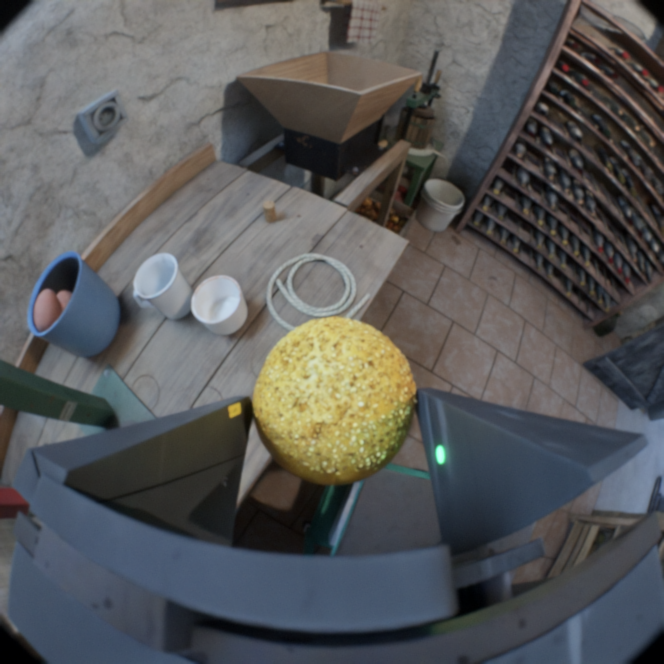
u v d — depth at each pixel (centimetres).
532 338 144.3
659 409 111.6
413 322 141.7
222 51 38.1
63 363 37.8
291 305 46.4
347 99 42.7
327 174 73.9
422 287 150.5
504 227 151.8
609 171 68.6
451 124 130.0
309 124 58.4
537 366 137.3
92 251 42.4
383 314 142.1
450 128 133.0
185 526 5.0
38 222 27.2
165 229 51.6
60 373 36.9
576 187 94.3
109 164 36.9
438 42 83.2
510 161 124.7
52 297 26.2
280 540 96.6
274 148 76.1
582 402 129.5
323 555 95.0
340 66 61.3
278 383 10.2
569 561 71.2
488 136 122.4
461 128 128.4
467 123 122.9
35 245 28.7
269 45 46.7
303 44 54.7
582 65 39.6
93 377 37.9
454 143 141.6
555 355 141.3
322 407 9.6
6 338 27.0
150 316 43.6
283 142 75.8
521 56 63.8
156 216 53.1
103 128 26.9
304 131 63.0
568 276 134.7
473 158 142.7
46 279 28.9
